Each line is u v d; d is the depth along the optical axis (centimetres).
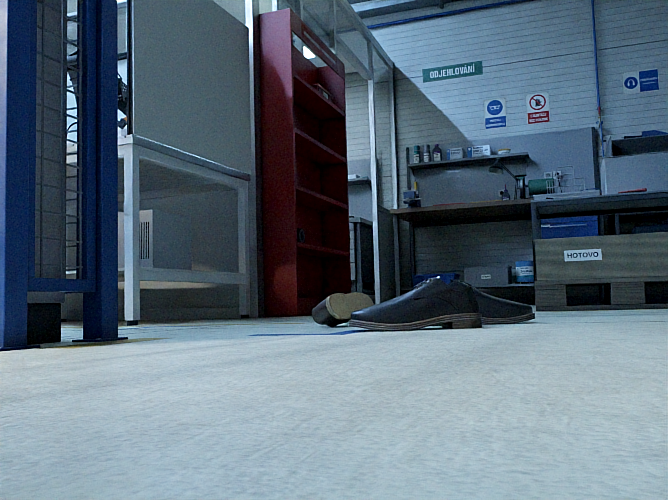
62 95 125.4
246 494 21.3
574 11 607.9
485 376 52.2
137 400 44.1
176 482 23.0
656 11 583.5
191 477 23.7
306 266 412.0
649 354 67.5
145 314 370.3
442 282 143.3
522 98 619.1
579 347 79.4
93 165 131.3
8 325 107.8
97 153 132.6
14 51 112.1
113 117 136.1
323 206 420.4
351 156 675.2
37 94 128.4
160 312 366.9
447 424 32.4
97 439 31.1
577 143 599.3
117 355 88.2
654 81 580.2
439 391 44.3
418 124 652.6
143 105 262.5
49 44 132.1
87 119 130.6
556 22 612.8
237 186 333.3
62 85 125.5
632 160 377.0
